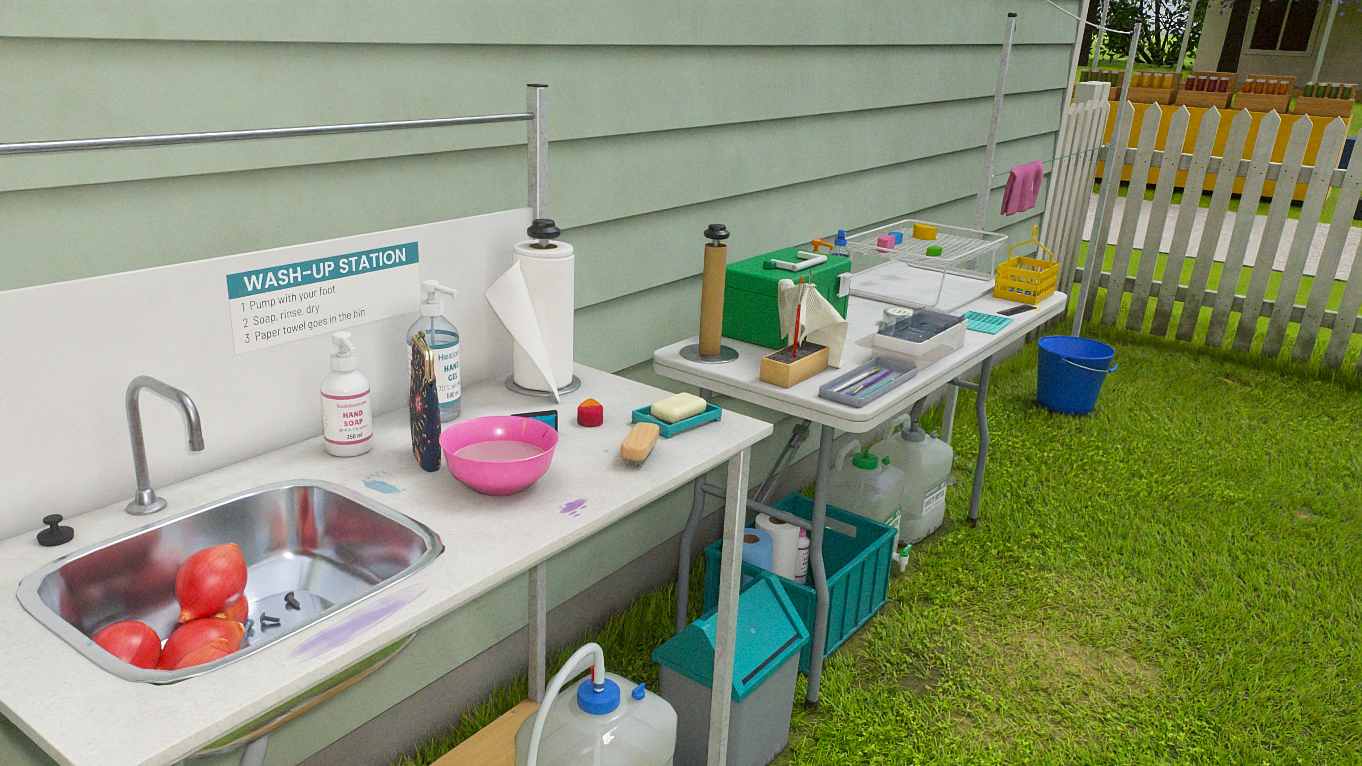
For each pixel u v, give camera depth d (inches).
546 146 65.79
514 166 71.43
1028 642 96.87
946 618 100.40
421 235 59.89
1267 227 175.33
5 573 42.78
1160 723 86.52
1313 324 174.99
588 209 78.34
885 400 75.76
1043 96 155.92
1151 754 83.70
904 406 78.73
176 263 53.69
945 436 128.38
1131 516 123.45
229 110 54.03
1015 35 139.71
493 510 49.81
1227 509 127.01
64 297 45.12
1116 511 123.81
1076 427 148.80
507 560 45.47
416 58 62.78
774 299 84.29
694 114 86.16
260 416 54.30
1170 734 84.72
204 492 50.17
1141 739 84.37
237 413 53.18
